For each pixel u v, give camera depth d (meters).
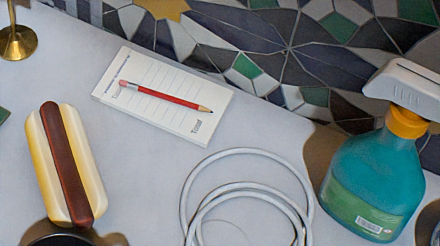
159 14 0.852
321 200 0.753
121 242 0.750
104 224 0.764
